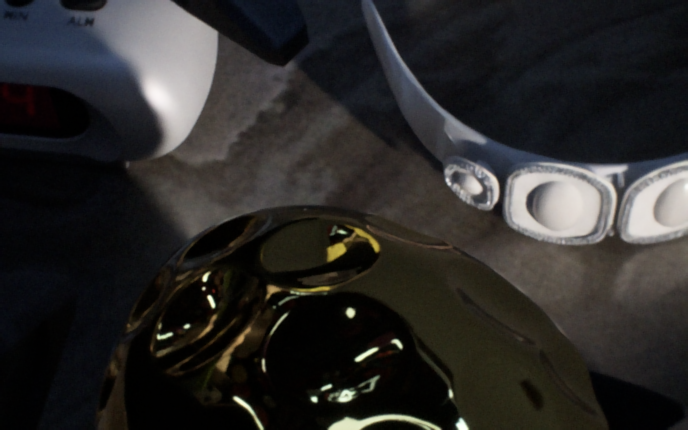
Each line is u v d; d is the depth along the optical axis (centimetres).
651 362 38.0
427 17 45.7
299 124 43.3
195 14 12.3
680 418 11.0
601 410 9.7
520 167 38.1
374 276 9.7
